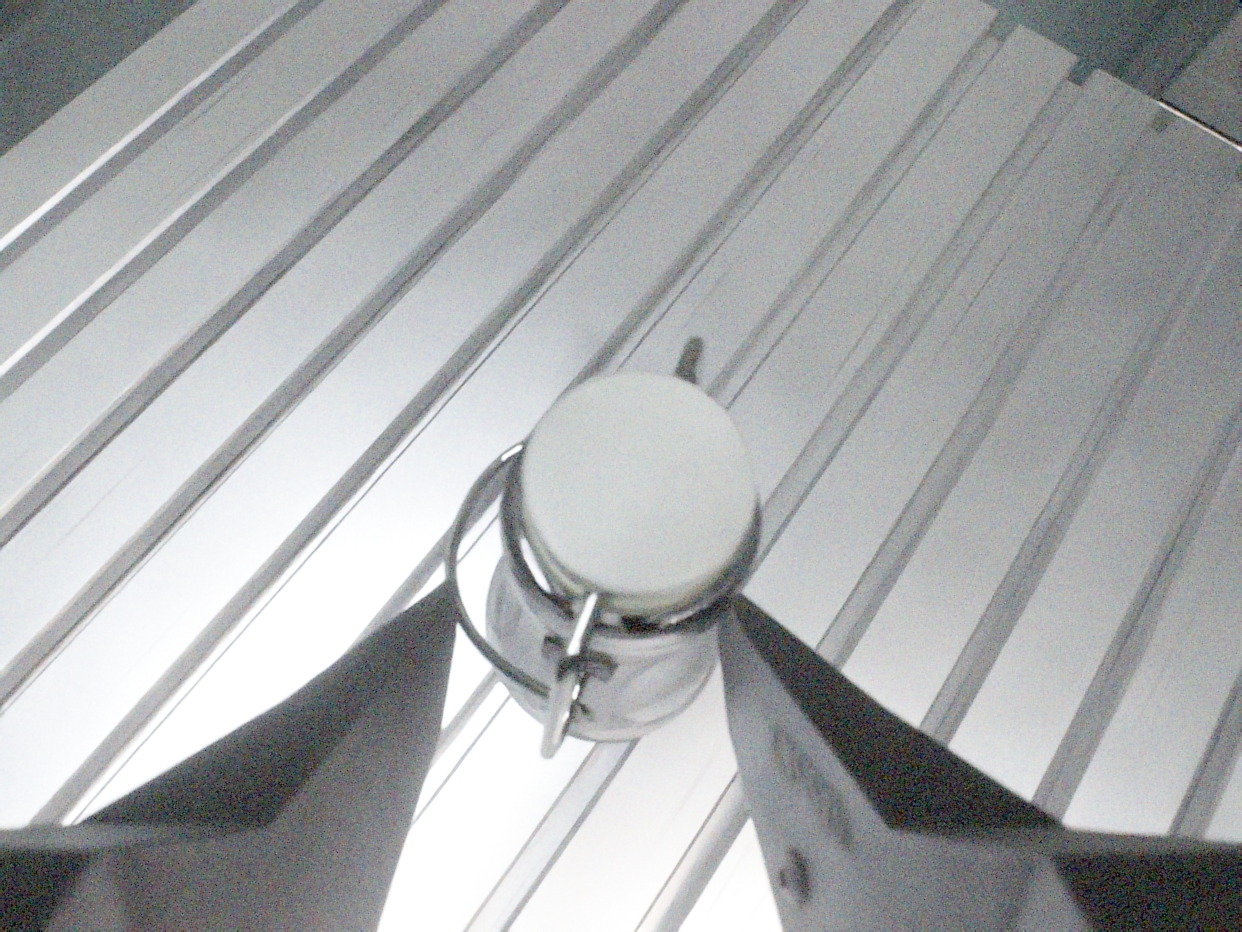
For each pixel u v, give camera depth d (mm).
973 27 351
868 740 83
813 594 266
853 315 301
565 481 80
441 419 278
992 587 270
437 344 287
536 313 294
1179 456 289
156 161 306
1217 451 304
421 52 329
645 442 81
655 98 328
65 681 244
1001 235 316
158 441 270
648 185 314
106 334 282
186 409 275
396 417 278
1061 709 258
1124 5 966
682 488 80
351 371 282
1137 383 305
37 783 235
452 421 278
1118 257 316
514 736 247
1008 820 71
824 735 83
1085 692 260
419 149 314
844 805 78
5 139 1283
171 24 327
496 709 260
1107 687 269
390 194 307
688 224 310
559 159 316
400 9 336
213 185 305
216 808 69
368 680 91
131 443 270
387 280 296
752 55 354
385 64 326
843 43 343
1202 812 253
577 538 78
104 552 258
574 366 288
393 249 299
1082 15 1004
